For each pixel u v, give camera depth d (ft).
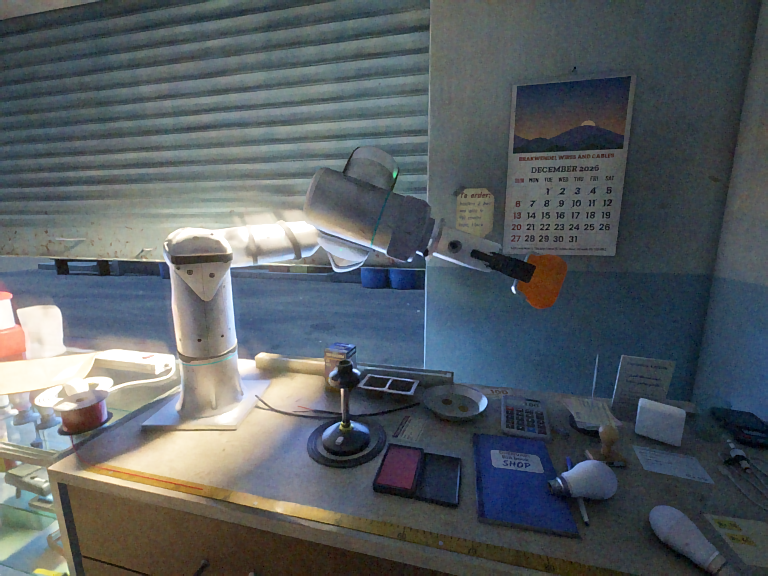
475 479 1.917
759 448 2.212
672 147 3.103
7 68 5.756
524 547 1.540
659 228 3.241
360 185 1.693
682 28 2.935
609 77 3.100
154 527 1.980
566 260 3.482
